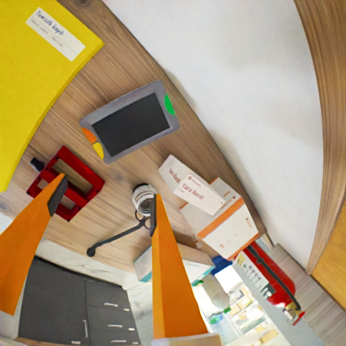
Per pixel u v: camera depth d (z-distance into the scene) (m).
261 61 0.094
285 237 0.461
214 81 0.168
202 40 0.122
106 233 0.359
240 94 0.149
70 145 0.252
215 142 0.360
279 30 0.064
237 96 0.156
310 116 0.094
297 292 0.509
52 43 0.166
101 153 0.264
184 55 0.167
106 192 0.316
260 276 0.461
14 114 0.185
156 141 0.309
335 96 0.053
